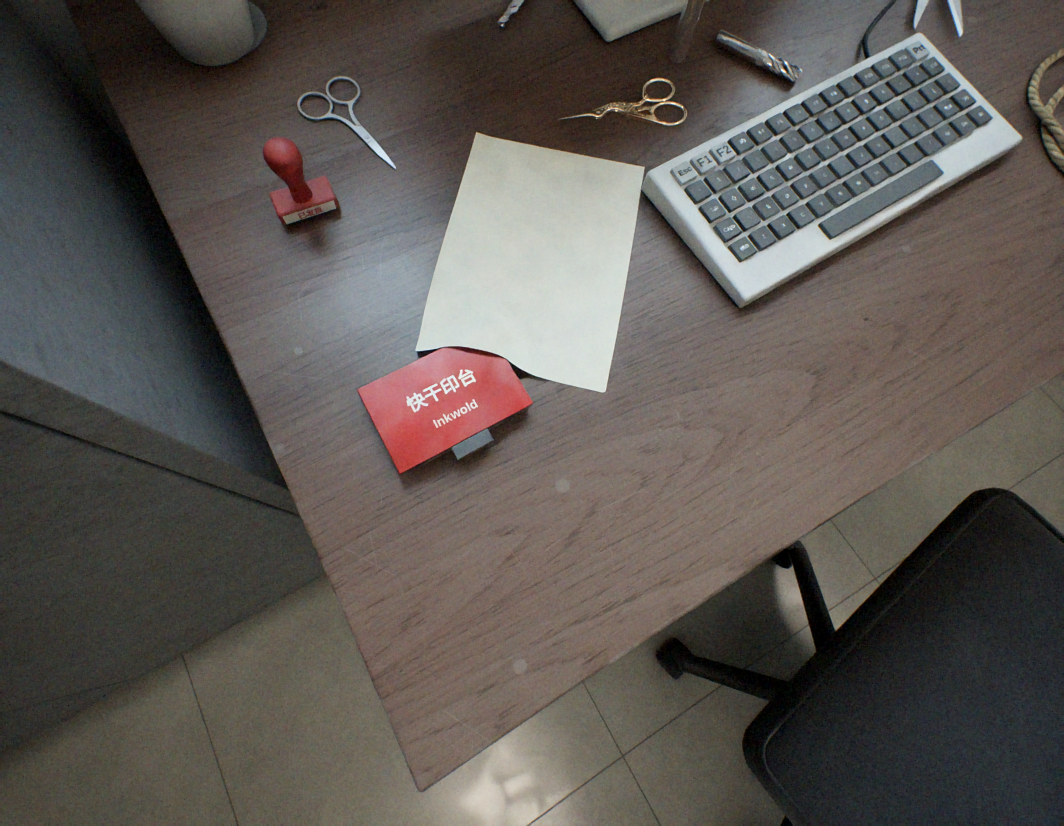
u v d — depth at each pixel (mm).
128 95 455
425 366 371
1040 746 569
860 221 423
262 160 439
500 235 425
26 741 877
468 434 356
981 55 510
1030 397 1206
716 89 486
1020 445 1168
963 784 544
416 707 315
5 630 454
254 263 408
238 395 515
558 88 479
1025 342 412
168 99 455
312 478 356
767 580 1053
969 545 632
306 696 956
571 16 508
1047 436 1178
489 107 469
